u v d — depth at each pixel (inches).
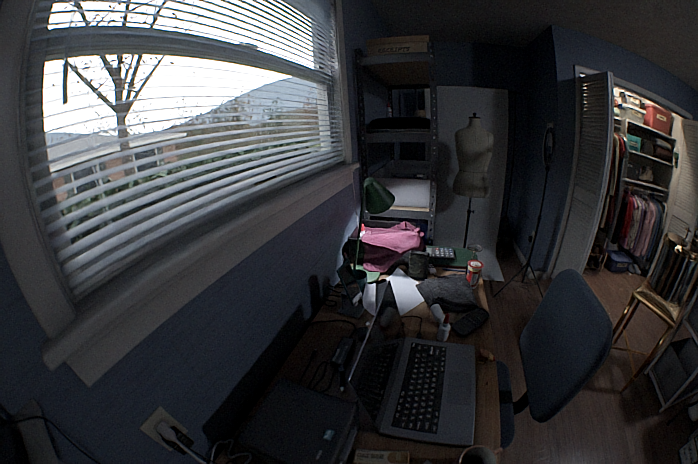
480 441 15.00
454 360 23.96
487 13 50.01
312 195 32.49
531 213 84.38
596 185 50.25
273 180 25.93
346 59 40.06
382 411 18.62
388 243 41.34
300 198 28.88
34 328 4.37
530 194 85.77
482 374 22.05
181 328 14.76
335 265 43.82
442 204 103.92
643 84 33.11
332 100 39.71
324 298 37.69
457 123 88.99
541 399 18.59
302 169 31.66
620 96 51.68
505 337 57.54
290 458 11.69
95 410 6.61
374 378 18.25
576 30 39.17
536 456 25.18
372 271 42.60
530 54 66.22
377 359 19.42
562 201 65.97
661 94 29.14
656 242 54.40
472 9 49.73
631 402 22.42
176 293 14.05
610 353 38.83
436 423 17.33
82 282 8.02
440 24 65.15
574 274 20.69
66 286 7.39
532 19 44.71
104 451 5.75
